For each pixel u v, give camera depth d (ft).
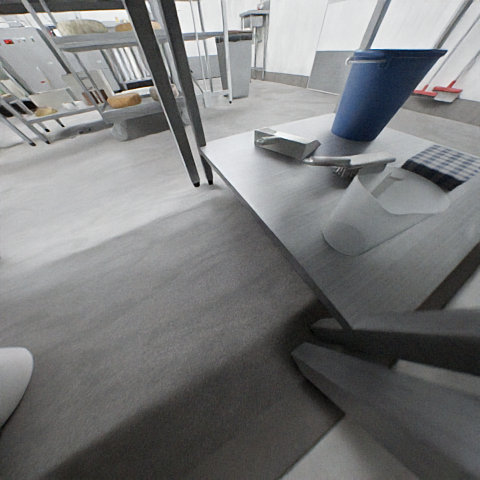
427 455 0.241
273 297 1.380
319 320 1.131
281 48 7.663
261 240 1.763
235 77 5.787
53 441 0.884
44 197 2.563
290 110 4.990
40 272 1.637
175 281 1.512
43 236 1.978
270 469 0.570
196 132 1.746
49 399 1.003
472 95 3.659
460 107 3.897
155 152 3.390
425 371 0.564
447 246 0.894
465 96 3.754
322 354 0.745
